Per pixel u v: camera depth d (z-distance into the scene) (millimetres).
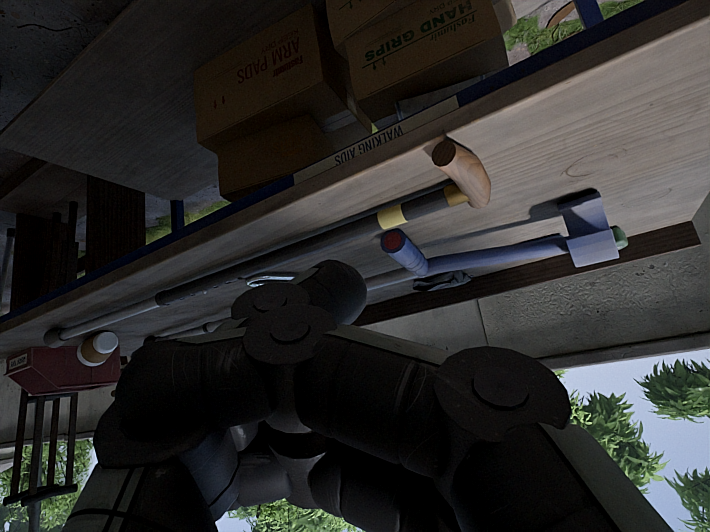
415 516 67
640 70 320
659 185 575
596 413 13090
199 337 72
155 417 64
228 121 918
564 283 1609
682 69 328
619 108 368
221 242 525
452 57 675
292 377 65
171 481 58
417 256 603
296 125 912
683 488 14642
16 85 1232
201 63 986
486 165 434
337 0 807
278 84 872
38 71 1197
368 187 441
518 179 481
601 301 1535
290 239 553
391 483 70
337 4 805
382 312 1098
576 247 534
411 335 1913
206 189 1993
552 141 407
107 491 56
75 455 8369
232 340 69
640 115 385
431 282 899
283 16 898
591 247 528
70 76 962
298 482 78
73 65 935
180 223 1582
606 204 618
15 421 3821
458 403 54
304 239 540
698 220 1422
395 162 398
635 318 1473
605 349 1494
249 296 99
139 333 1004
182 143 1268
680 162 508
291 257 545
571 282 1596
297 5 878
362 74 749
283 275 690
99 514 53
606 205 622
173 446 62
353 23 774
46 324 782
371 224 489
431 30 700
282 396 67
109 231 1558
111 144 1220
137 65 962
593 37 336
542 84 330
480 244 720
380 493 70
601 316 1528
